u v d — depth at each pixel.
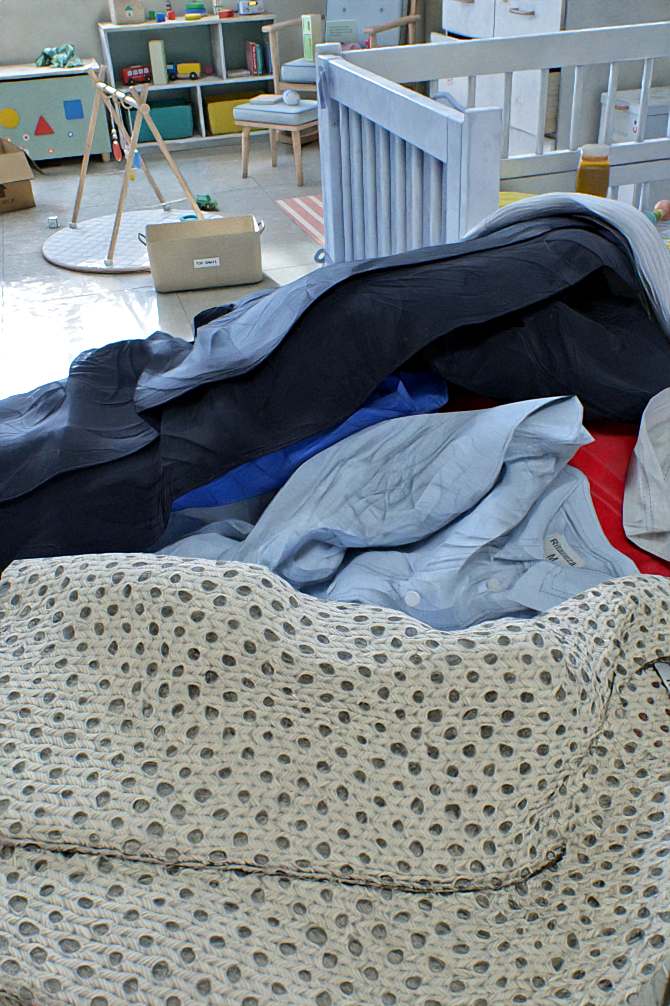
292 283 0.799
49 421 0.797
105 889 0.412
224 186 4.668
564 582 0.610
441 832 0.436
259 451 0.697
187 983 0.384
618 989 0.406
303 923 0.409
